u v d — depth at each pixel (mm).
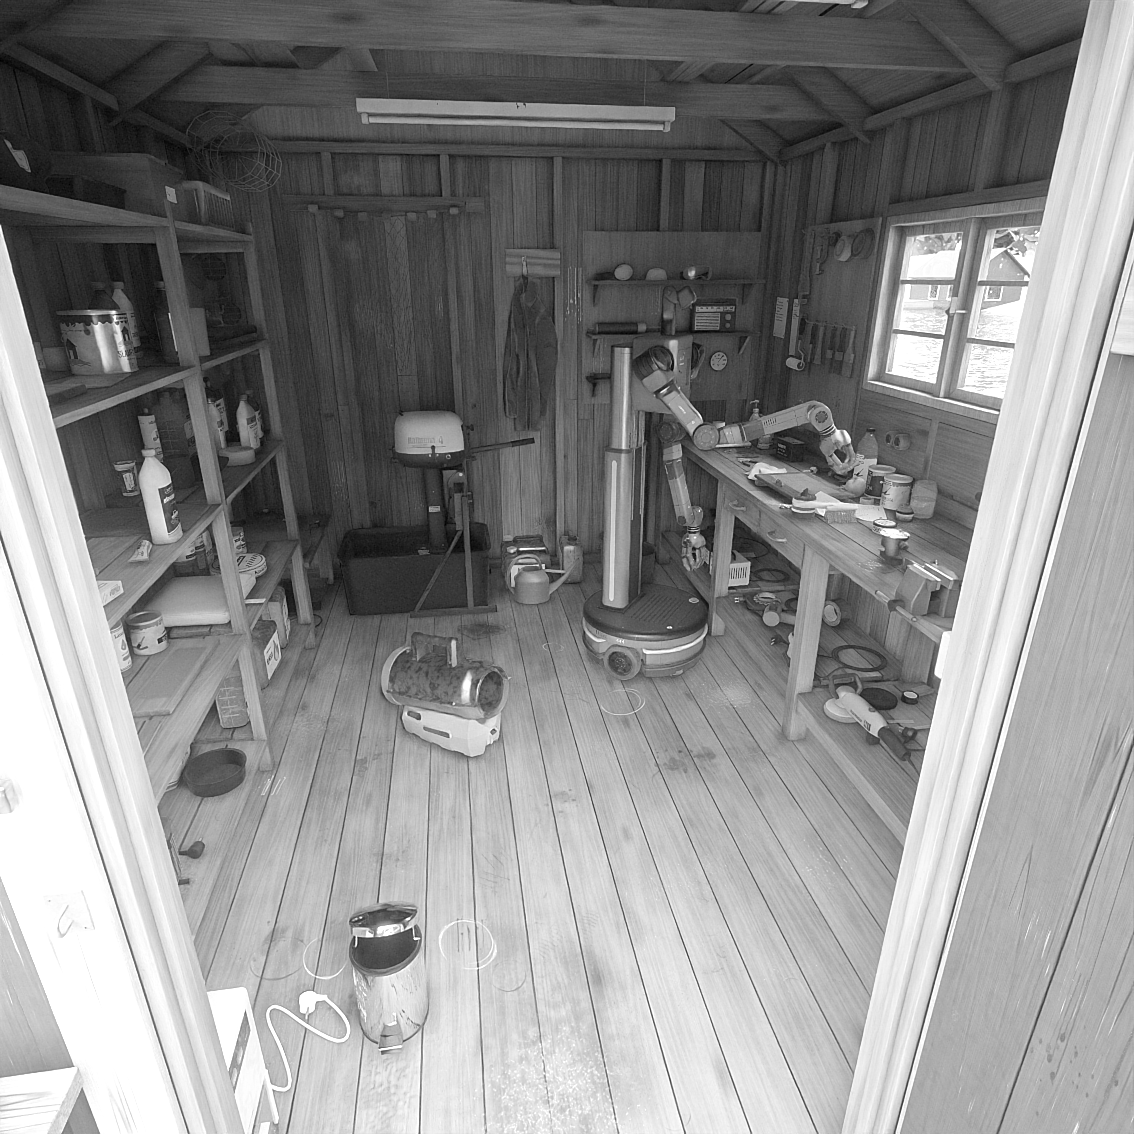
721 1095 1652
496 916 2115
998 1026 945
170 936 894
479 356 4168
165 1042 926
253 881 2240
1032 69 2239
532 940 2038
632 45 2200
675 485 3423
